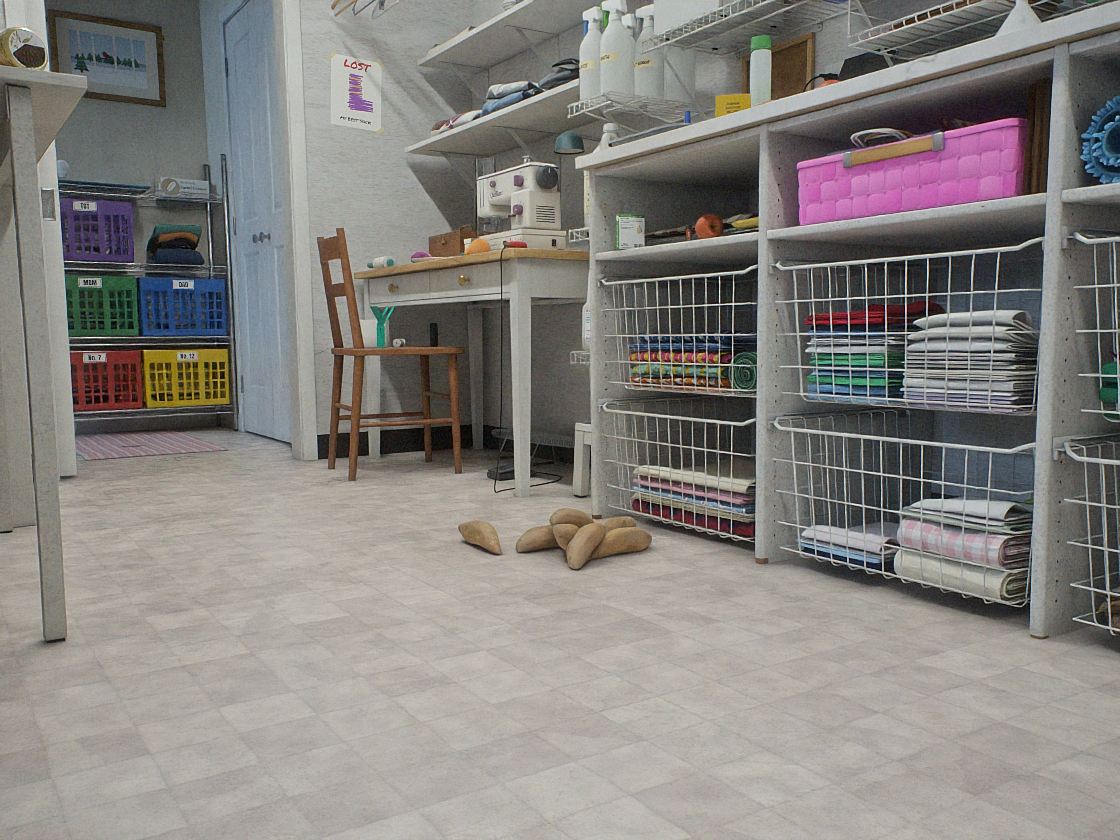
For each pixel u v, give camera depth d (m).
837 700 1.302
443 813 1.008
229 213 4.967
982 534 1.666
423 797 1.043
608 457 2.576
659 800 1.030
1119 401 1.443
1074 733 1.196
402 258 4.022
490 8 3.962
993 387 1.624
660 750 1.152
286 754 1.155
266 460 3.880
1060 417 1.530
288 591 1.887
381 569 2.052
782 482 2.074
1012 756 1.133
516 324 2.888
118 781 1.095
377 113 3.914
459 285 3.187
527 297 2.891
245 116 4.668
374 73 3.896
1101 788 1.056
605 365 2.554
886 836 0.956
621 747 1.161
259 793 1.059
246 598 1.841
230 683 1.393
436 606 1.768
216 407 5.383
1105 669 1.418
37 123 1.777
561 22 3.423
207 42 5.132
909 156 1.710
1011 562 1.662
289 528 2.503
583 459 2.893
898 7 2.352
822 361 1.938
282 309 4.395
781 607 1.739
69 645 1.579
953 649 1.506
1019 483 2.085
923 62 1.633
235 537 2.400
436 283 3.329
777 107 1.909
